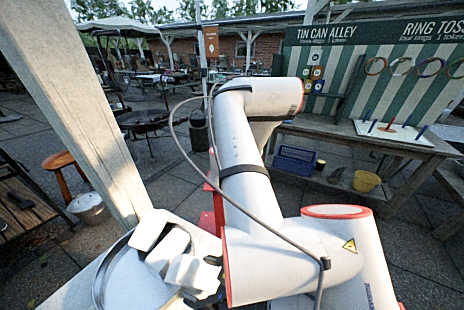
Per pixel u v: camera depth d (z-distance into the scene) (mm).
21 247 1154
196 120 2083
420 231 1296
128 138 1941
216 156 251
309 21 1966
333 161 2177
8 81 6028
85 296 380
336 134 1195
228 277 146
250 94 398
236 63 8556
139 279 409
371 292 158
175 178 1833
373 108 1389
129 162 471
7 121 3291
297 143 2632
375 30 1163
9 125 3179
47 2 265
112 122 401
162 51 10353
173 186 1718
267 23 4836
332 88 1454
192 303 277
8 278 992
